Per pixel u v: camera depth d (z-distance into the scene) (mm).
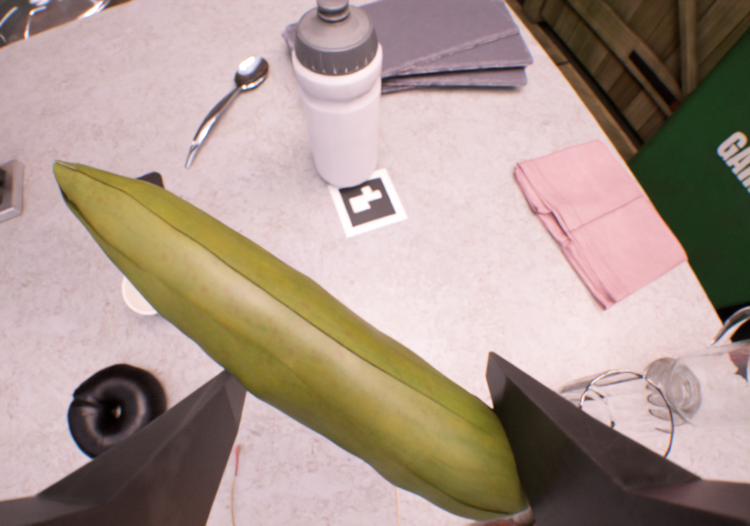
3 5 871
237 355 87
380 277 384
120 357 358
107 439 299
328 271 387
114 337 365
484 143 439
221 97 467
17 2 854
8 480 317
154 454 69
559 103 462
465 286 381
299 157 434
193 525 81
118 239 87
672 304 372
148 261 86
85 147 445
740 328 783
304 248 396
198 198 417
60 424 336
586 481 65
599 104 1354
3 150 448
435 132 445
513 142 440
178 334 366
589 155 419
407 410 88
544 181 412
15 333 366
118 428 302
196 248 86
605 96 1405
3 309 375
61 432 334
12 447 328
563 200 398
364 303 376
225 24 515
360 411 87
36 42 520
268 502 316
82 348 361
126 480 62
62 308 375
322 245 397
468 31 448
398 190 418
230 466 326
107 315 373
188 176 427
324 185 421
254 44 499
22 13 837
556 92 468
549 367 353
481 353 358
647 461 61
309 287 94
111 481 62
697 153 617
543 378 350
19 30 830
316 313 89
